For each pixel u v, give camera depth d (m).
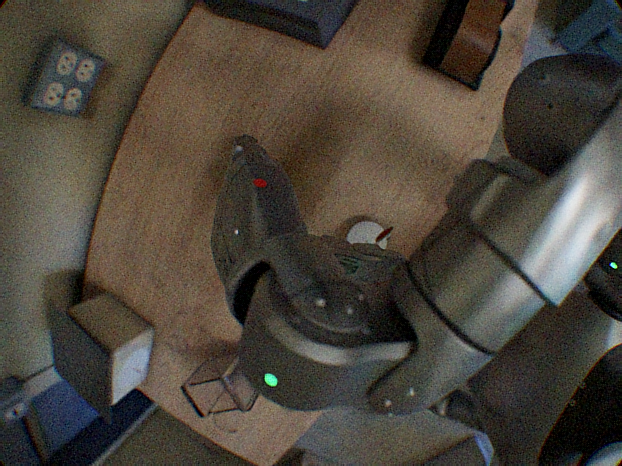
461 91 0.362
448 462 1.243
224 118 0.425
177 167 0.448
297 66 0.397
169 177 0.453
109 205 0.483
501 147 1.109
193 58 0.420
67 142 0.353
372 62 0.378
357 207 0.410
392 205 0.402
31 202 0.325
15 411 0.296
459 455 1.232
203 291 0.467
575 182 0.056
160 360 0.508
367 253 0.183
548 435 0.147
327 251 0.132
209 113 0.428
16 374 0.352
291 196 0.160
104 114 0.403
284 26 0.358
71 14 0.215
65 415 0.786
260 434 0.493
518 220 0.068
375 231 0.406
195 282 0.468
